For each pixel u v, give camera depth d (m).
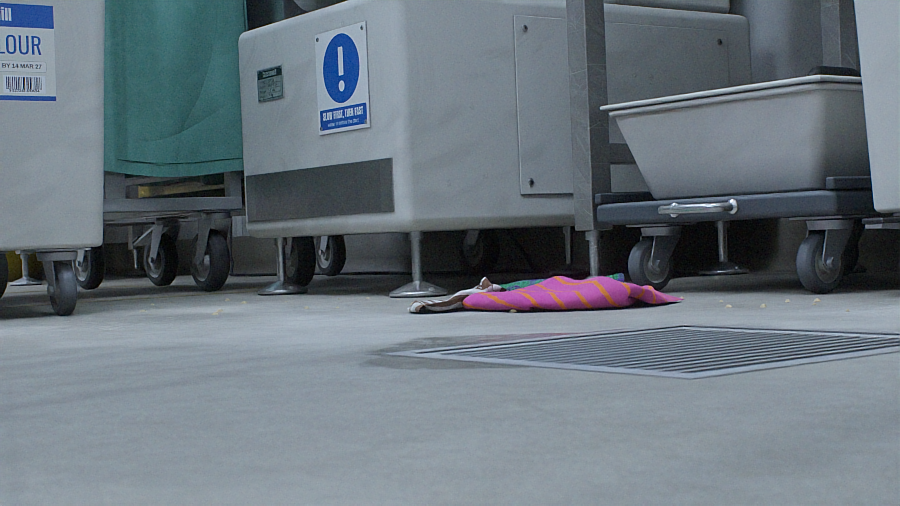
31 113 1.894
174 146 2.631
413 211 2.056
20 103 1.886
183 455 0.601
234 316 1.754
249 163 2.426
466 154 2.113
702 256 2.719
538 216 2.197
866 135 1.742
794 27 2.523
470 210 2.116
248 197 2.429
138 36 2.588
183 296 2.542
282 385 0.880
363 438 0.630
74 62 1.926
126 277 4.491
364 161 2.122
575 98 1.999
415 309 1.627
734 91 1.754
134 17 2.582
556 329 1.280
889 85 1.562
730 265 2.483
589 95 1.981
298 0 2.320
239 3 2.719
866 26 1.580
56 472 0.569
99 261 3.217
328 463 0.563
